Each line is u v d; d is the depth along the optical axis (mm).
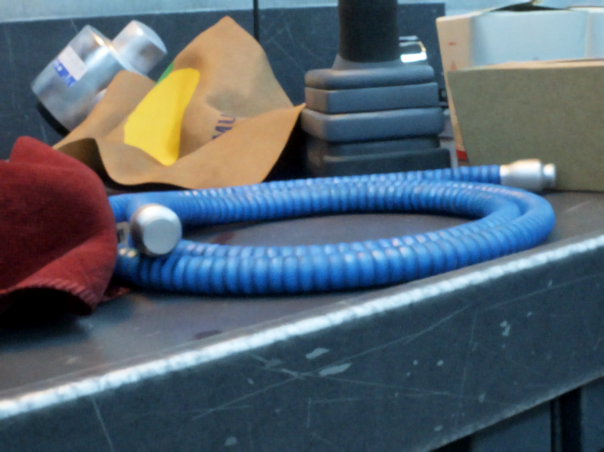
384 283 377
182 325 346
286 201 540
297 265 372
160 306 375
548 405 429
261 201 535
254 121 715
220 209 517
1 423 238
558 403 450
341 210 548
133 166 754
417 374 326
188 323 349
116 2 1239
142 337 335
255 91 839
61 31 1172
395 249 378
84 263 348
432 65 1557
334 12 1426
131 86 883
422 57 951
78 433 251
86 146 764
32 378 297
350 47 613
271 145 680
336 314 304
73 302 361
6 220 355
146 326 348
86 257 351
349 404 308
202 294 390
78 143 762
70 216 364
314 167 661
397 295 320
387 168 603
